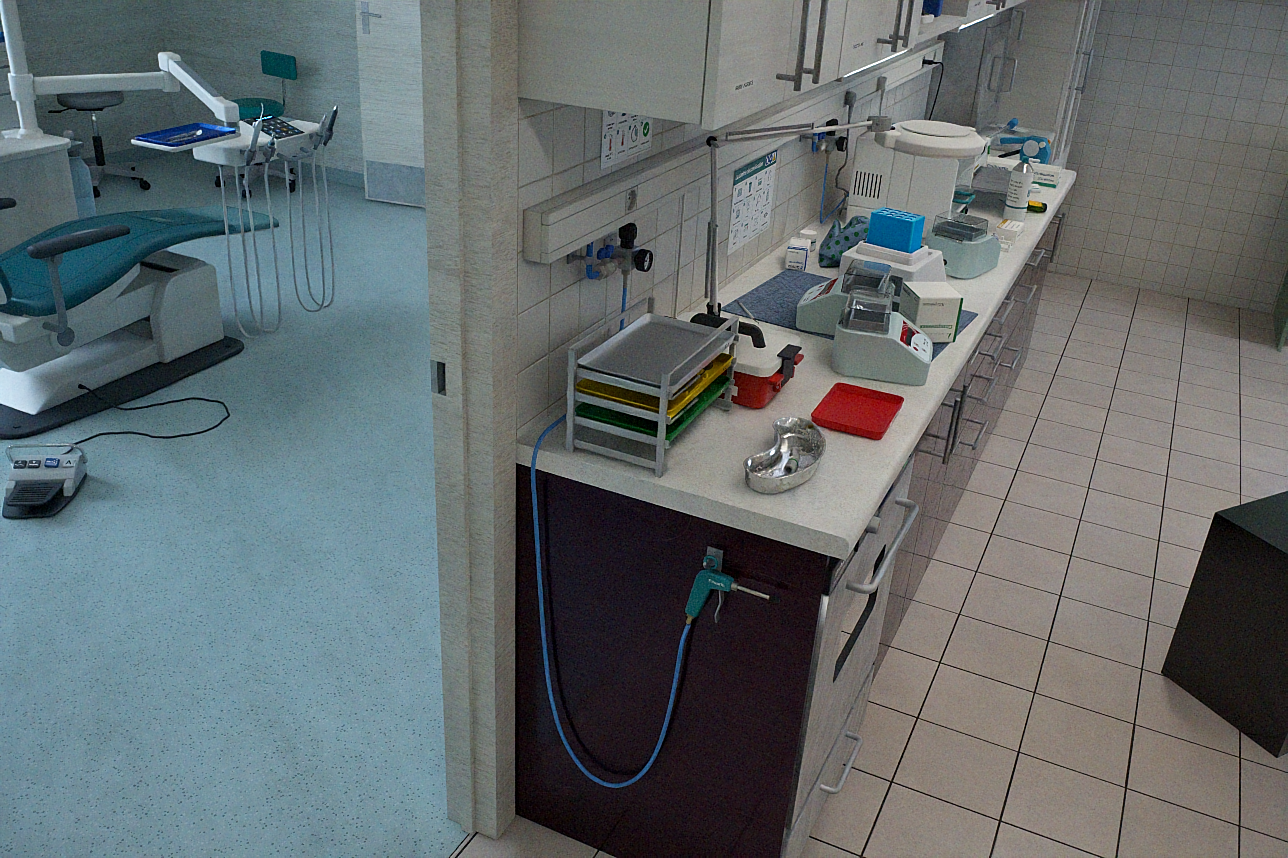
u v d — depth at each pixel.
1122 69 5.467
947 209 3.146
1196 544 3.520
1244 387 4.706
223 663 2.745
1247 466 4.036
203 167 6.959
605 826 2.250
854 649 2.213
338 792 2.389
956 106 4.340
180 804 2.330
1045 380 4.646
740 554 1.835
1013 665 2.916
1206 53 5.278
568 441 1.927
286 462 3.665
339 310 4.903
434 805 2.373
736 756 2.015
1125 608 3.179
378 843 2.271
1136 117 5.524
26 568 3.049
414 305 5.007
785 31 1.740
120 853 2.205
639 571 1.946
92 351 4.140
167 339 4.229
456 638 2.088
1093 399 4.499
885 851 2.328
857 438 2.047
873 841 2.351
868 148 3.177
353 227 6.000
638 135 2.110
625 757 2.144
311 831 2.288
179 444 3.732
